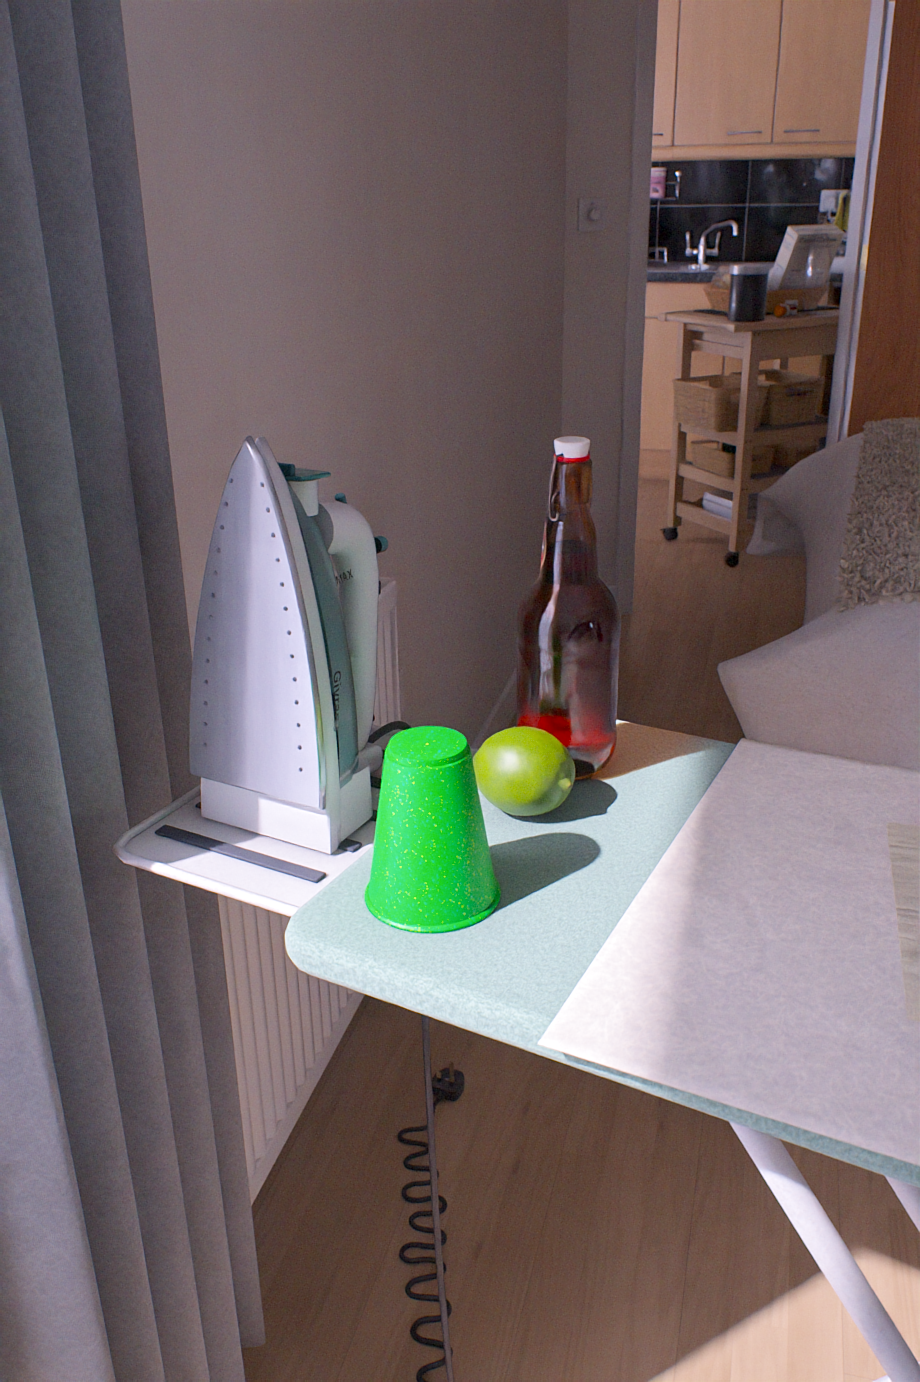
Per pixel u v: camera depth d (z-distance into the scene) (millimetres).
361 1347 1456
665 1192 1669
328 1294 1526
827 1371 1416
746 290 3894
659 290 5113
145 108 1182
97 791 913
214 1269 1220
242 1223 1298
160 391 947
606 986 658
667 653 3528
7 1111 851
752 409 4058
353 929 713
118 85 857
